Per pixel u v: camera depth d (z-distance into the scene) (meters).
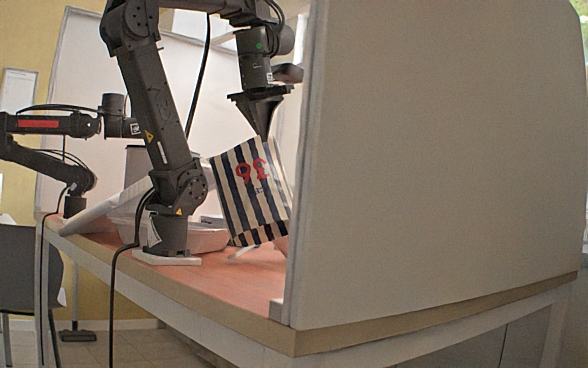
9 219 2.183
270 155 0.835
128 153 1.254
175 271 0.618
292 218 0.404
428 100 0.496
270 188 0.798
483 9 0.594
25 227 1.500
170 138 0.666
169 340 2.911
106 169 1.544
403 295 0.480
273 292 0.546
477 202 0.583
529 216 0.721
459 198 0.549
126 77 0.641
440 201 0.519
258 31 0.782
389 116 0.451
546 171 0.778
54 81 1.383
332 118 0.399
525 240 0.714
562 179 0.857
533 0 0.753
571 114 0.909
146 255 0.662
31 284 1.540
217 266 0.708
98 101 1.510
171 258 0.662
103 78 1.516
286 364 0.407
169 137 0.665
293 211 0.404
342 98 0.406
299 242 0.394
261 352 0.436
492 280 0.631
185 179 0.686
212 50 1.797
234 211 0.781
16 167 2.512
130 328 3.017
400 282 0.475
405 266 0.479
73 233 0.893
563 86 0.866
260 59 0.790
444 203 0.525
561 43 0.873
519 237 0.694
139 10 0.591
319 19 0.399
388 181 0.453
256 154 0.820
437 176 0.513
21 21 2.445
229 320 0.464
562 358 1.102
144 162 1.237
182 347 2.806
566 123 0.876
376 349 0.481
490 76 0.603
